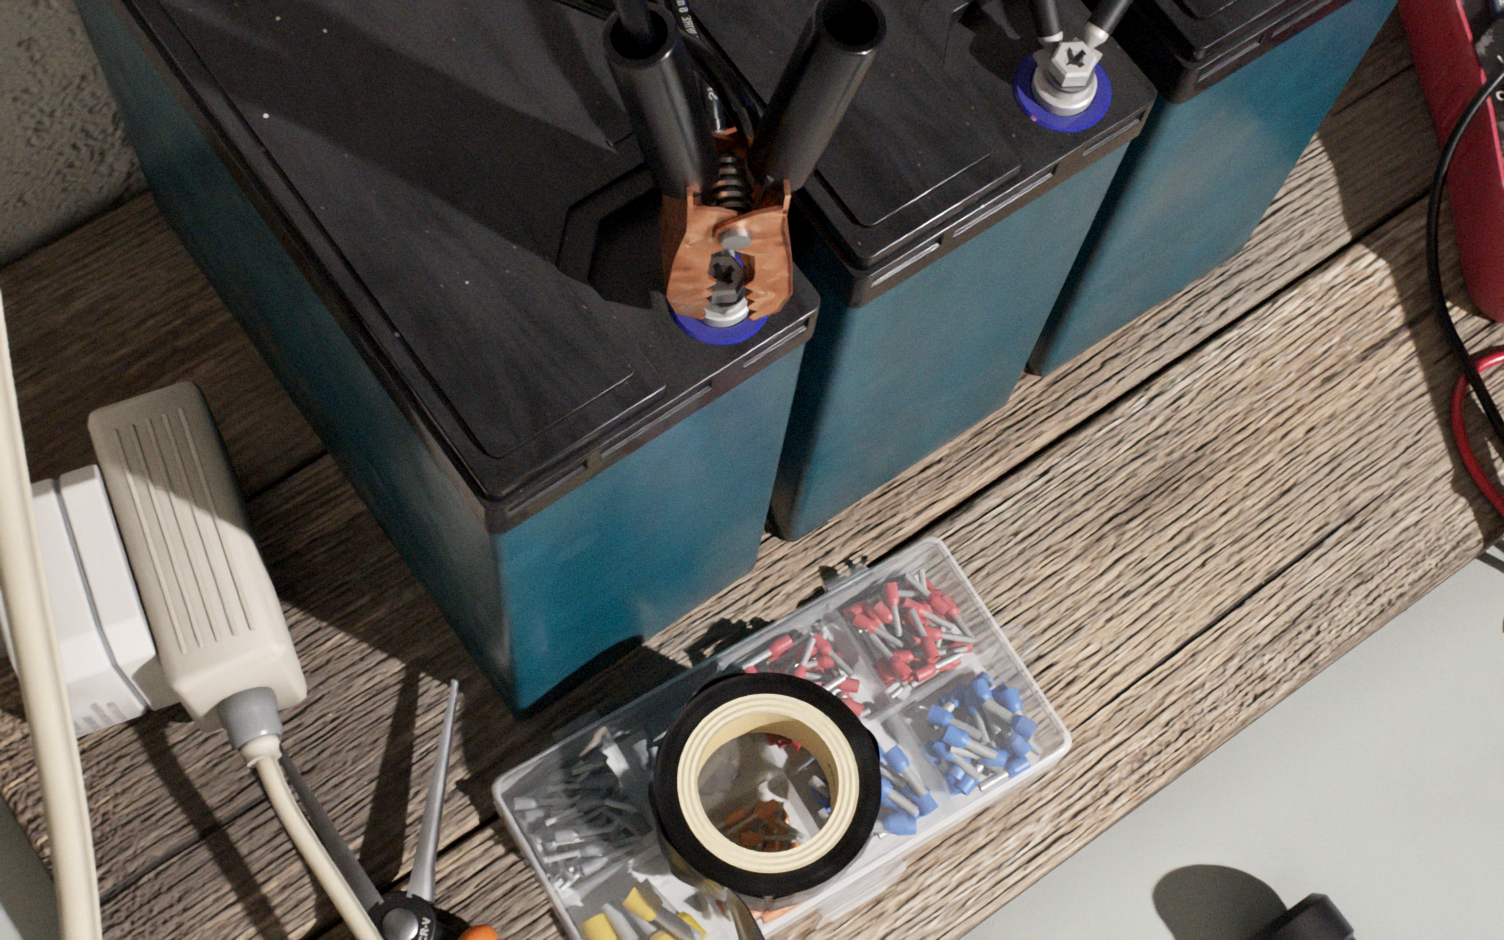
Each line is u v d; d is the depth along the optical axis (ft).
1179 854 1.831
